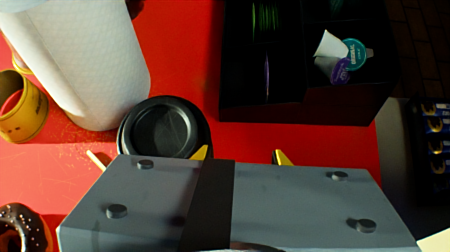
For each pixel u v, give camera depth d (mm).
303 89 411
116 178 132
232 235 102
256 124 472
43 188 448
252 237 101
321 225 108
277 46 468
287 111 441
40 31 291
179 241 92
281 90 485
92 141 471
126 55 396
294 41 456
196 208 110
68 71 350
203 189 123
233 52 485
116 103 433
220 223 102
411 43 1561
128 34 388
